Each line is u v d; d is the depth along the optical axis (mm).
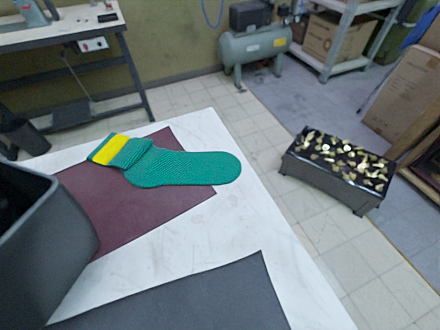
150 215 365
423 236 1137
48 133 1767
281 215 358
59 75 1645
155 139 482
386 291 987
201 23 1867
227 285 295
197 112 540
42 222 203
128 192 396
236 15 1659
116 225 356
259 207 368
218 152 446
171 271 310
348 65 2055
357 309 948
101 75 1857
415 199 1274
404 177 1373
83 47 1209
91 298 292
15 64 1569
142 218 362
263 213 361
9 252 182
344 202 1232
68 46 1444
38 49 1558
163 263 317
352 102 1883
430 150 1174
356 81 2089
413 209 1234
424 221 1188
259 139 1636
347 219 1211
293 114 1808
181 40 1905
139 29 1716
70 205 230
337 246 1120
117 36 1266
